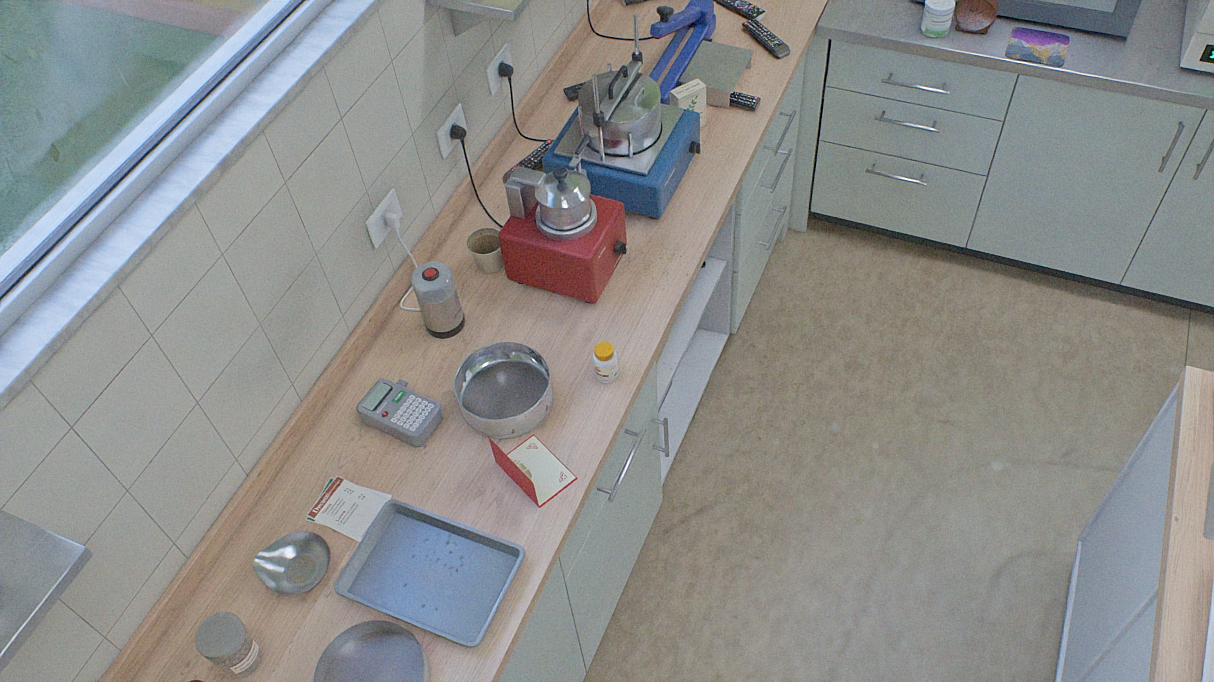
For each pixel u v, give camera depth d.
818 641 2.706
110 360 1.616
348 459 2.126
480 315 2.352
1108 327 3.294
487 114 2.596
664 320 2.304
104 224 1.604
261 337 1.969
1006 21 2.922
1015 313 3.358
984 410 3.127
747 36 2.961
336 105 1.989
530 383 2.218
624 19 3.057
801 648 2.697
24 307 1.505
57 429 1.552
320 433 2.173
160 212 1.622
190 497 1.898
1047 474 2.972
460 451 2.119
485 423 2.094
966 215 3.309
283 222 1.935
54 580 1.343
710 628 2.749
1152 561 1.996
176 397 1.786
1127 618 2.017
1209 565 1.847
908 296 3.436
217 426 1.916
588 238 2.247
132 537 1.778
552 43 2.845
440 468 2.096
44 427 1.527
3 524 1.404
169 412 1.780
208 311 1.804
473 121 2.536
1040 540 2.843
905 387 3.202
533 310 2.350
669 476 3.058
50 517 1.586
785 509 2.961
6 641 1.292
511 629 1.865
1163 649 1.757
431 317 2.259
